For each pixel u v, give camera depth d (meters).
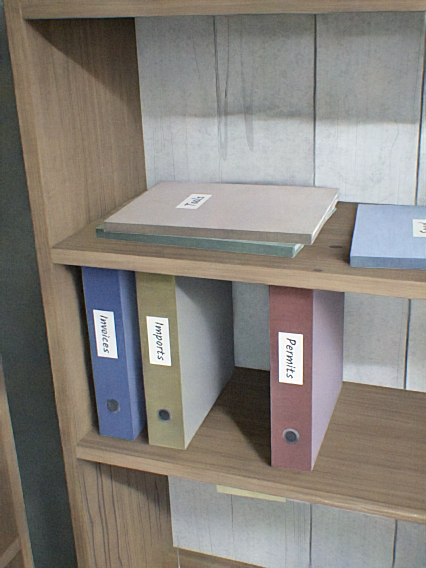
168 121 1.193
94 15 0.860
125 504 1.289
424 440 1.088
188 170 1.212
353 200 1.138
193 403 1.104
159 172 1.230
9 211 1.403
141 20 1.149
